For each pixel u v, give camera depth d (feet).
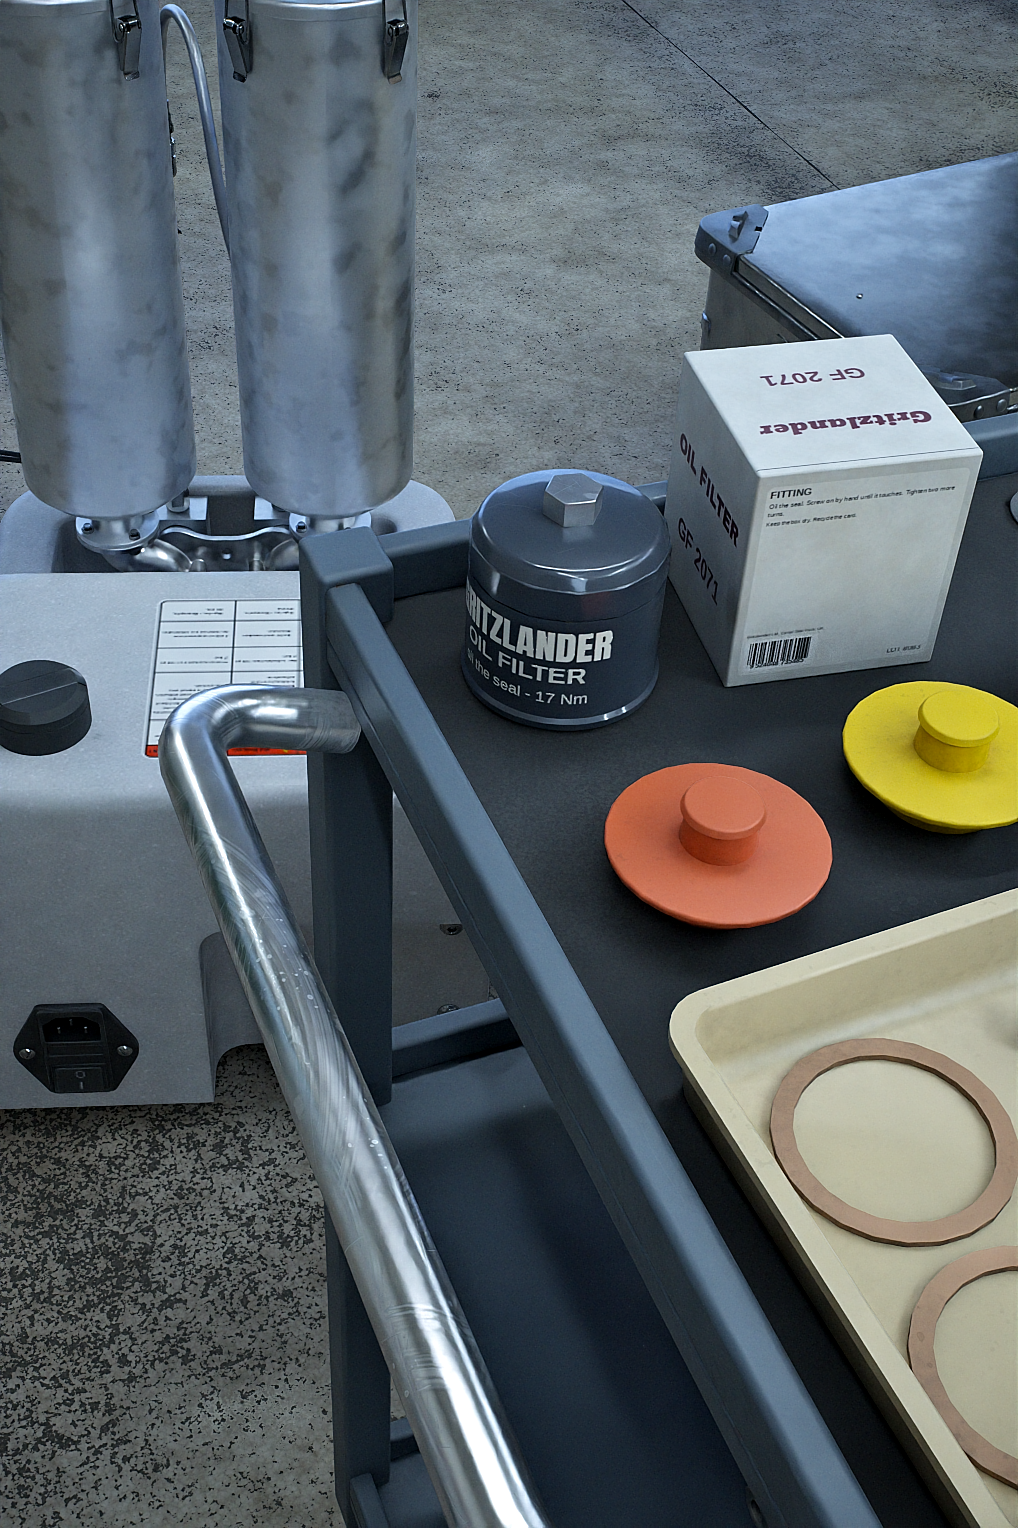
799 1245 1.452
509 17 10.570
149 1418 4.208
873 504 1.971
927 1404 1.353
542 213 8.764
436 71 9.951
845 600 2.055
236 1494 4.086
